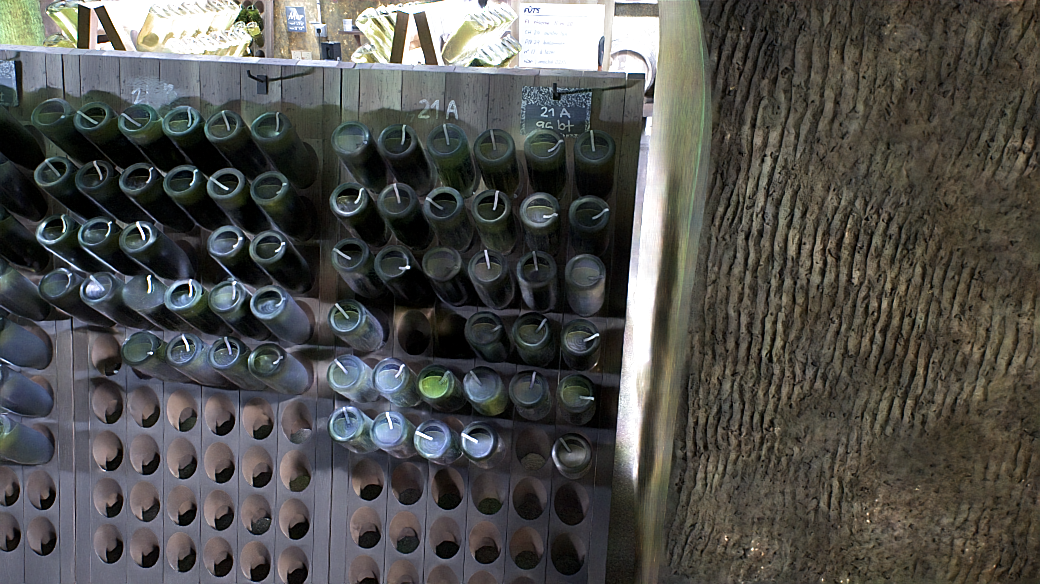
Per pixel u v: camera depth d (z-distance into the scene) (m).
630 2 8.067
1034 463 1.124
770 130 0.987
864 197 1.004
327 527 1.882
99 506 1.986
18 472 1.995
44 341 1.958
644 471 2.121
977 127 0.944
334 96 1.731
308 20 6.233
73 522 1.991
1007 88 0.920
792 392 1.141
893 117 0.956
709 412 1.184
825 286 1.064
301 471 1.918
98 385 1.926
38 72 1.834
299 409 1.867
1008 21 0.891
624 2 8.077
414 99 1.703
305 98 1.742
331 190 1.762
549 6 5.911
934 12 0.900
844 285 1.058
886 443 1.151
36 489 2.017
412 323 1.796
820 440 1.167
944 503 1.179
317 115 1.743
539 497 1.815
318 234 1.782
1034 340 1.045
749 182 1.021
